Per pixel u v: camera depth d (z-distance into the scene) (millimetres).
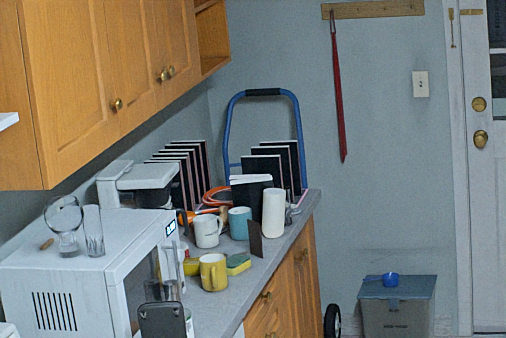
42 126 2517
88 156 2765
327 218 4712
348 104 4529
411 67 4406
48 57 2559
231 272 3262
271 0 4481
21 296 2748
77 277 2681
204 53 3973
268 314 3448
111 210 3120
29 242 2910
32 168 2545
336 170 4633
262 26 4526
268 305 3450
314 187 4684
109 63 2902
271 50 4548
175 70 3419
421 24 4340
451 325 4695
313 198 3922
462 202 4504
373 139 4546
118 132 2956
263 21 4518
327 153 4621
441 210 4558
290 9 4471
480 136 4347
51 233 2968
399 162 4545
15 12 2432
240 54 4591
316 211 4716
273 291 3511
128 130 3025
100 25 2845
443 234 4589
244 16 4534
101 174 3328
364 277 4750
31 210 3108
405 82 4433
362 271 4743
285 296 3657
